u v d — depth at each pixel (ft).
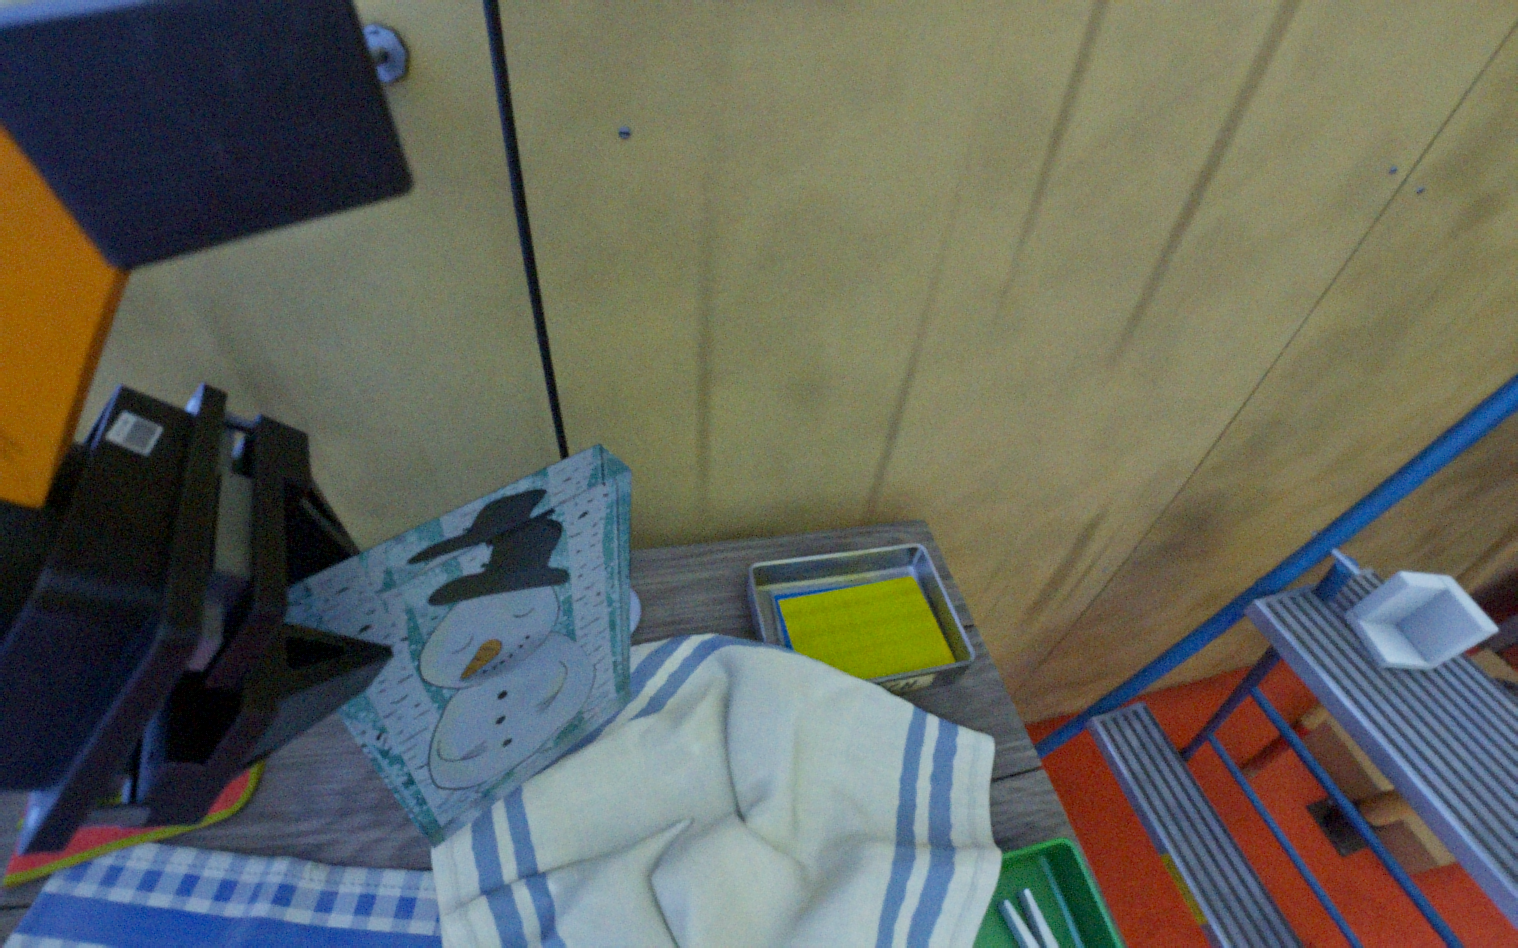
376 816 0.998
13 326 0.264
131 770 0.363
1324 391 1.792
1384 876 2.971
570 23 0.820
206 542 0.374
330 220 0.944
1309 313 1.523
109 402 0.445
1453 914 2.809
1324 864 3.033
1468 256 1.464
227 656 0.372
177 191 0.228
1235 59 0.995
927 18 0.890
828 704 1.142
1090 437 1.722
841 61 0.921
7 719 0.297
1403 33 0.994
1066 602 2.497
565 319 1.171
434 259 1.032
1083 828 3.227
